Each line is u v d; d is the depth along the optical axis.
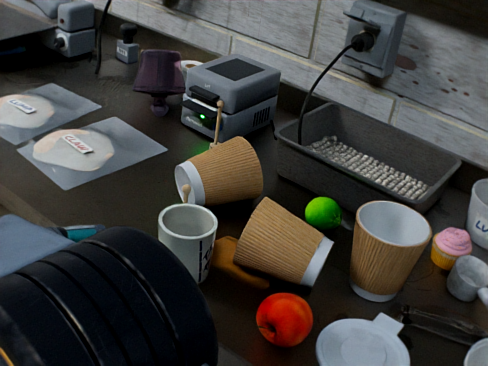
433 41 1.059
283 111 1.300
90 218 0.904
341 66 1.201
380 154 1.133
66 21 1.357
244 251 0.798
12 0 1.559
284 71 1.291
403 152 1.102
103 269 0.272
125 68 1.398
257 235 0.790
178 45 1.434
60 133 1.067
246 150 0.939
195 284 0.286
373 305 0.815
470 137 1.079
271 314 0.705
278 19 1.252
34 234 0.339
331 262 0.885
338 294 0.827
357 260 0.804
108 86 1.304
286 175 1.053
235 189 0.932
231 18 1.328
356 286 0.825
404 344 0.757
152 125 1.176
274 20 1.259
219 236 0.906
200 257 0.763
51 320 0.243
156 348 0.263
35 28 1.369
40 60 1.387
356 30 1.091
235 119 1.116
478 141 1.072
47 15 1.385
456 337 0.772
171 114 1.225
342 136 1.173
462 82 1.052
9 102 1.134
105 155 1.025
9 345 0.235
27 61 1.375
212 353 0.288
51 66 1.364
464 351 0.755
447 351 0.752
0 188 0.957
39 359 0.231
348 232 0.954
